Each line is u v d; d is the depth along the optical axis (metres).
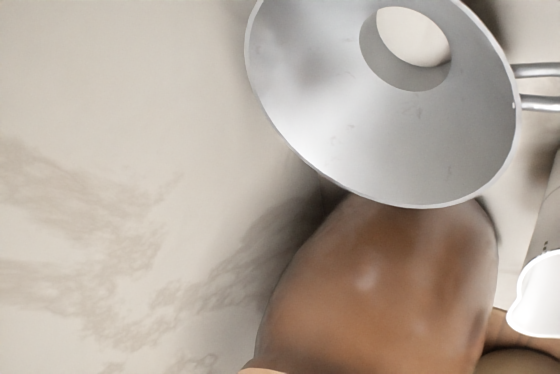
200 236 0.311
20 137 0.194
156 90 0.252
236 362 0.384
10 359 0.211
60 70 0.202
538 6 0.254
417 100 0.301
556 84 0.277
